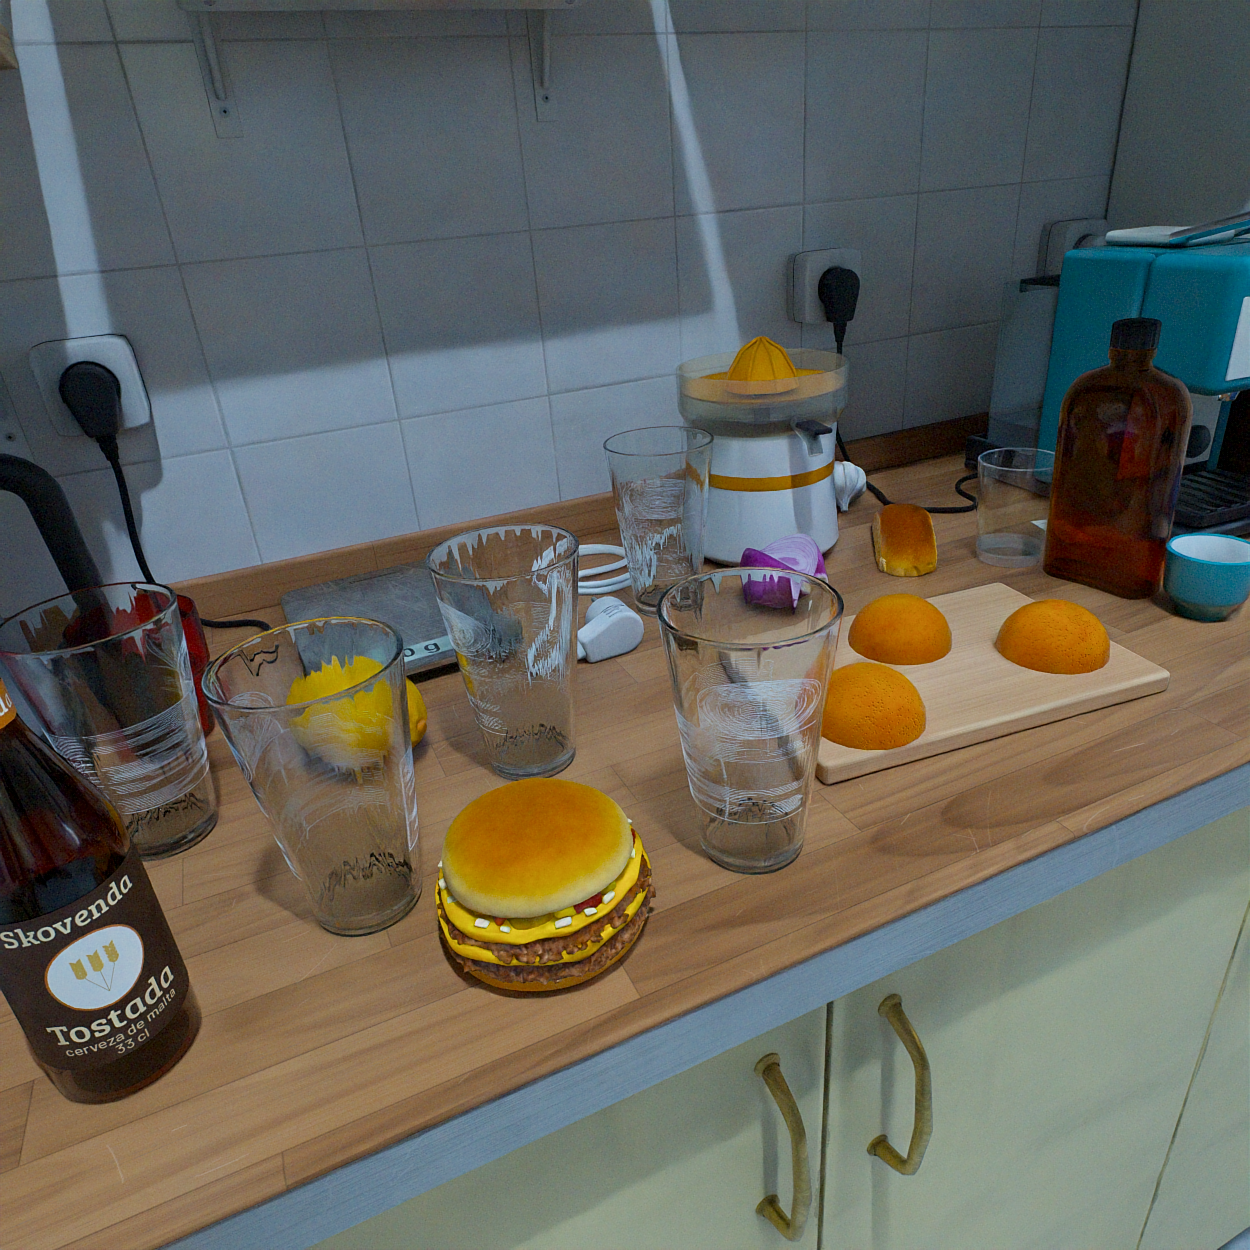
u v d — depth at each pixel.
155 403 0.739
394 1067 0.376
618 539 0.924
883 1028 0.516
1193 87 0.956
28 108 0.635
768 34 0.831
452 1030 0.391
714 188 0.867
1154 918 0.606
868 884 0.452
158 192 0.685
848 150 0.910
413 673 0.666
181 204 0.694
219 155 0.692
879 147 0.923
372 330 0.787
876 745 0.528
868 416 1.051
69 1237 0.323
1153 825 0.502
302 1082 0.373
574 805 0.421
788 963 0.413
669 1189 0.488
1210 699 0.579
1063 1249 0.781
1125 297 0.784
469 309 0.815
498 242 0.803
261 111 0.692
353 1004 0.408
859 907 0.438
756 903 0.446
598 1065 0.381
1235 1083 0.801
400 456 0.840
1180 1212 0.879
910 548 0.782
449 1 0.647
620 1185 0.467
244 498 0.796
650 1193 0.482
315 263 0.748
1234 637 0.648
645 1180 0.475
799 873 0.463
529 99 0.768
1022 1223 0.719
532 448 0.892
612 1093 0.393
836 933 0.425
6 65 0.607
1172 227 0.821
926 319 1.032
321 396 0.790
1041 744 0.548
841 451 0.998
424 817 0.529
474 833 0.410
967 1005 0.546
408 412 0.827
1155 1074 0.714
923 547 0.782
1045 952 0.561
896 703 0.529
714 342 0.930
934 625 0.618
